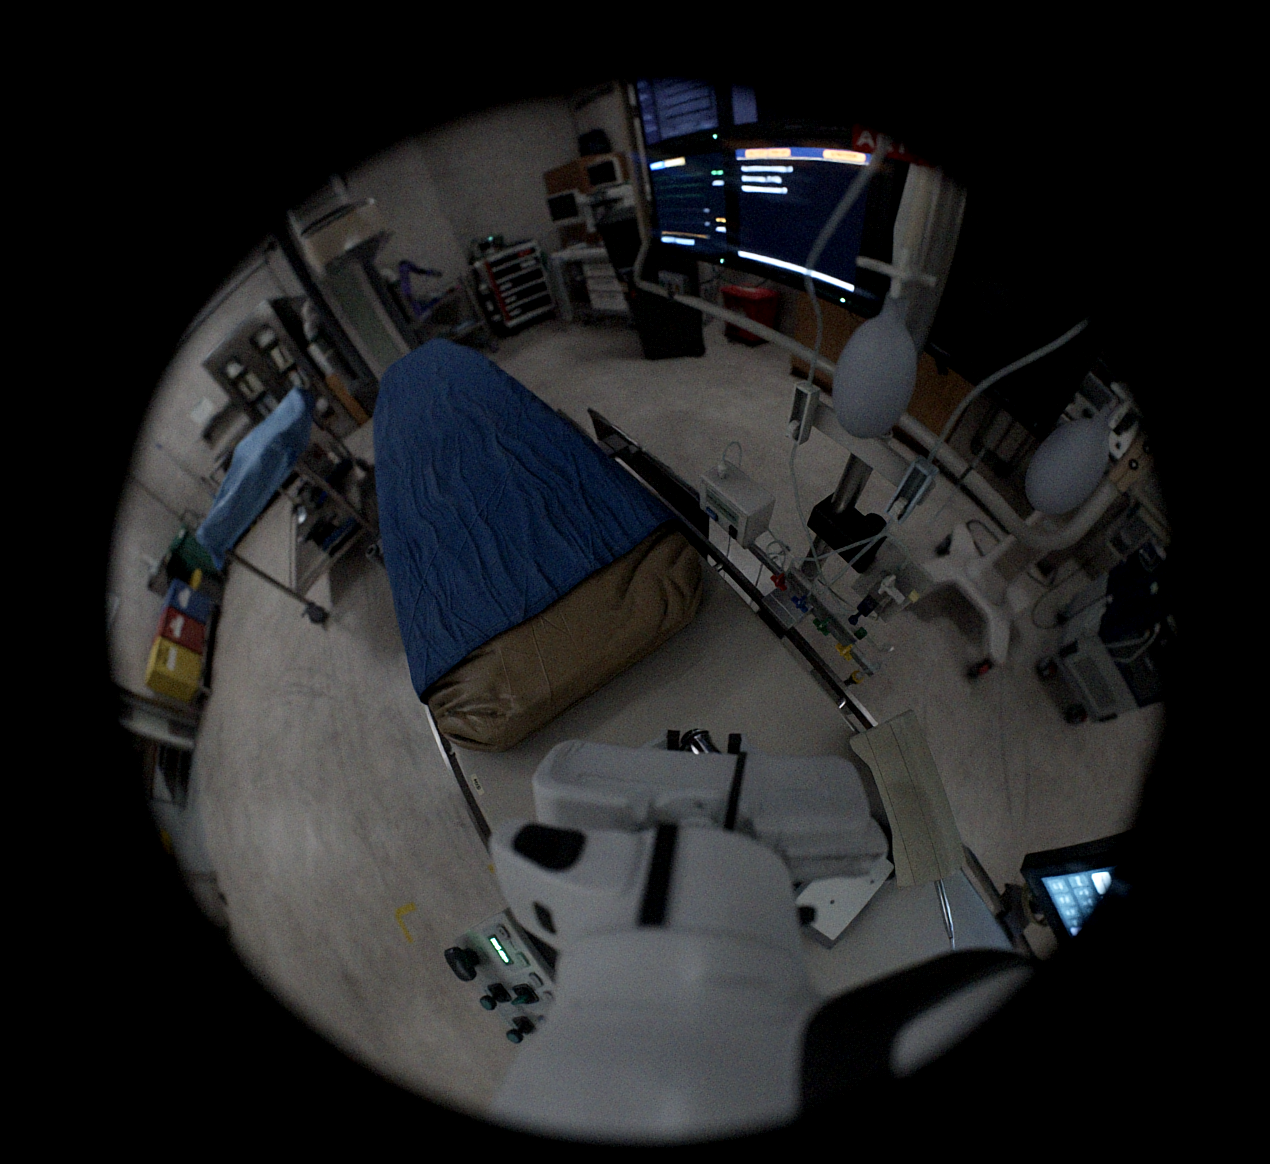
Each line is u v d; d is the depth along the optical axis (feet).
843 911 0.923
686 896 0.275
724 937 0.225
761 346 7.460
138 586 3.697
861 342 0.419
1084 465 0.294
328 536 5.099
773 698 1.428
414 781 3.960
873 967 0.814
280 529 7.747
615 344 8.324
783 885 0.317
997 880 2.242
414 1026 2.159
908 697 3.594
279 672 5.180
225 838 3.502
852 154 0.649
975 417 3.655
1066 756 2.585
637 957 0.214
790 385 6.492
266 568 7.002
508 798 1.382
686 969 0.197
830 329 4.952
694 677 1.518
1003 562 2.930
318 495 6.275
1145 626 1.337
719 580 1.703
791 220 1.365
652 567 1.495
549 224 7.890
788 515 4.959
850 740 1.239
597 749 0.719
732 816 0.482
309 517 5.924
